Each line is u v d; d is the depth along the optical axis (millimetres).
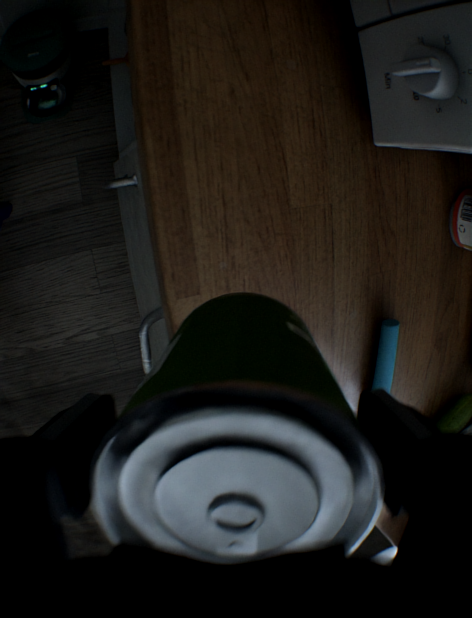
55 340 1135
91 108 948
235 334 107
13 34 545
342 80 259
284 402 74
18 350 1094
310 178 278
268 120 251
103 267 1125
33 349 1114
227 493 79
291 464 76
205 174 249
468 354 461
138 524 83
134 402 81
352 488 76
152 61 208
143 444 77
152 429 76
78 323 1149
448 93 173
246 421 75
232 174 255
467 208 328
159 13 194
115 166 836
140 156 250
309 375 86
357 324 344
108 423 98
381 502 73
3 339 1063
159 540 84
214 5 204
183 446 77
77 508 69
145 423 76
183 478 79
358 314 341
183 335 128
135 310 1208
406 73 178
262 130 252
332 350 342
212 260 271
